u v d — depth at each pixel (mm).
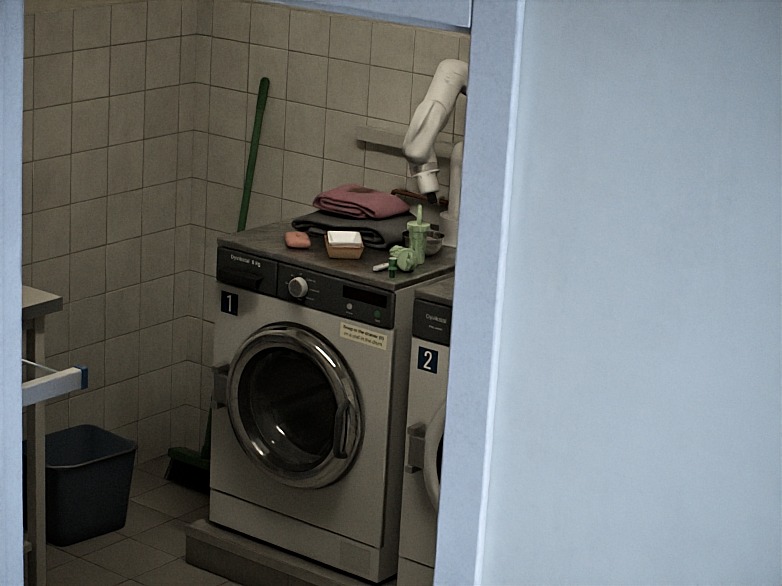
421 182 5056
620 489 2005
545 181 1986
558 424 2037
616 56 1906
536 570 2092
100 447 5717
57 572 5333
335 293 4959
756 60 1814
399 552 5007
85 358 5837
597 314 1980
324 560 5177
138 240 5916
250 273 5123
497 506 2107
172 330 6140
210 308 6115
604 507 2022
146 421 6129
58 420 5798
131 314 5963
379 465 4989
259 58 5788
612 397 1989
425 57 5417
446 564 2149
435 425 4790
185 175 6026
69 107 5551
